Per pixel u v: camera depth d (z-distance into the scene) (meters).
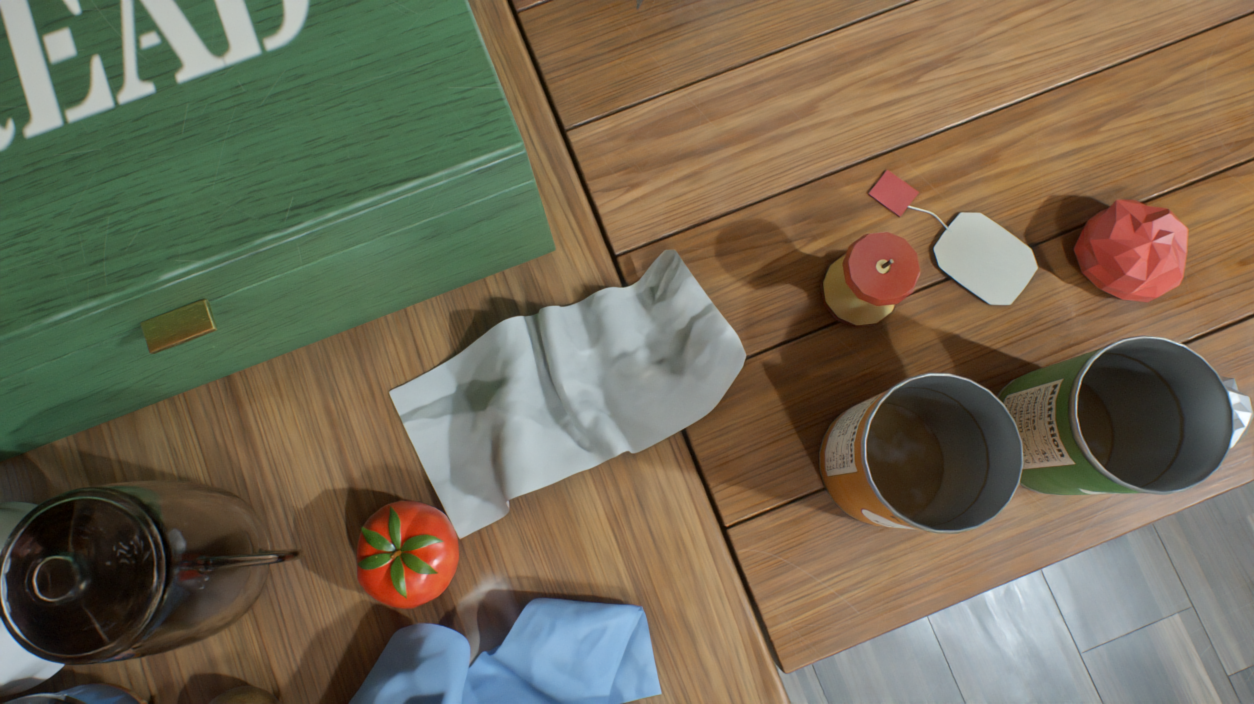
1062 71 0.584
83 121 0.404
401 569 0.490
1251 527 1.405
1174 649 1.375
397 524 0.496
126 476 0.545
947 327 0.555
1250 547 1.400
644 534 0.535
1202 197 0.568
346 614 0.529
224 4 0.413
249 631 0.528
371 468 0.544
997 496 0.439
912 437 0.540
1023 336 0.553
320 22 0.412
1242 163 0.578
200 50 0.409
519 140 0.400
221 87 0.406
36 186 0.399
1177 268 0.526
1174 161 0.572
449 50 0.408
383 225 0.427
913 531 0.533
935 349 0.553
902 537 0.533
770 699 0.518
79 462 0.547
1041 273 0.560
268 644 0.526
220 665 0.525
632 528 0.536
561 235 0.569
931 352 0.552
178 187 0.398
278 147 0.401
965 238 0.559
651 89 0.586
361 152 0.400
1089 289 0.558
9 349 0.400
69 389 0.475
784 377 0.551
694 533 0.535
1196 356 0.439
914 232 0.566
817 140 0.578
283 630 0.528
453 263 0.516
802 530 0.534
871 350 0.553
